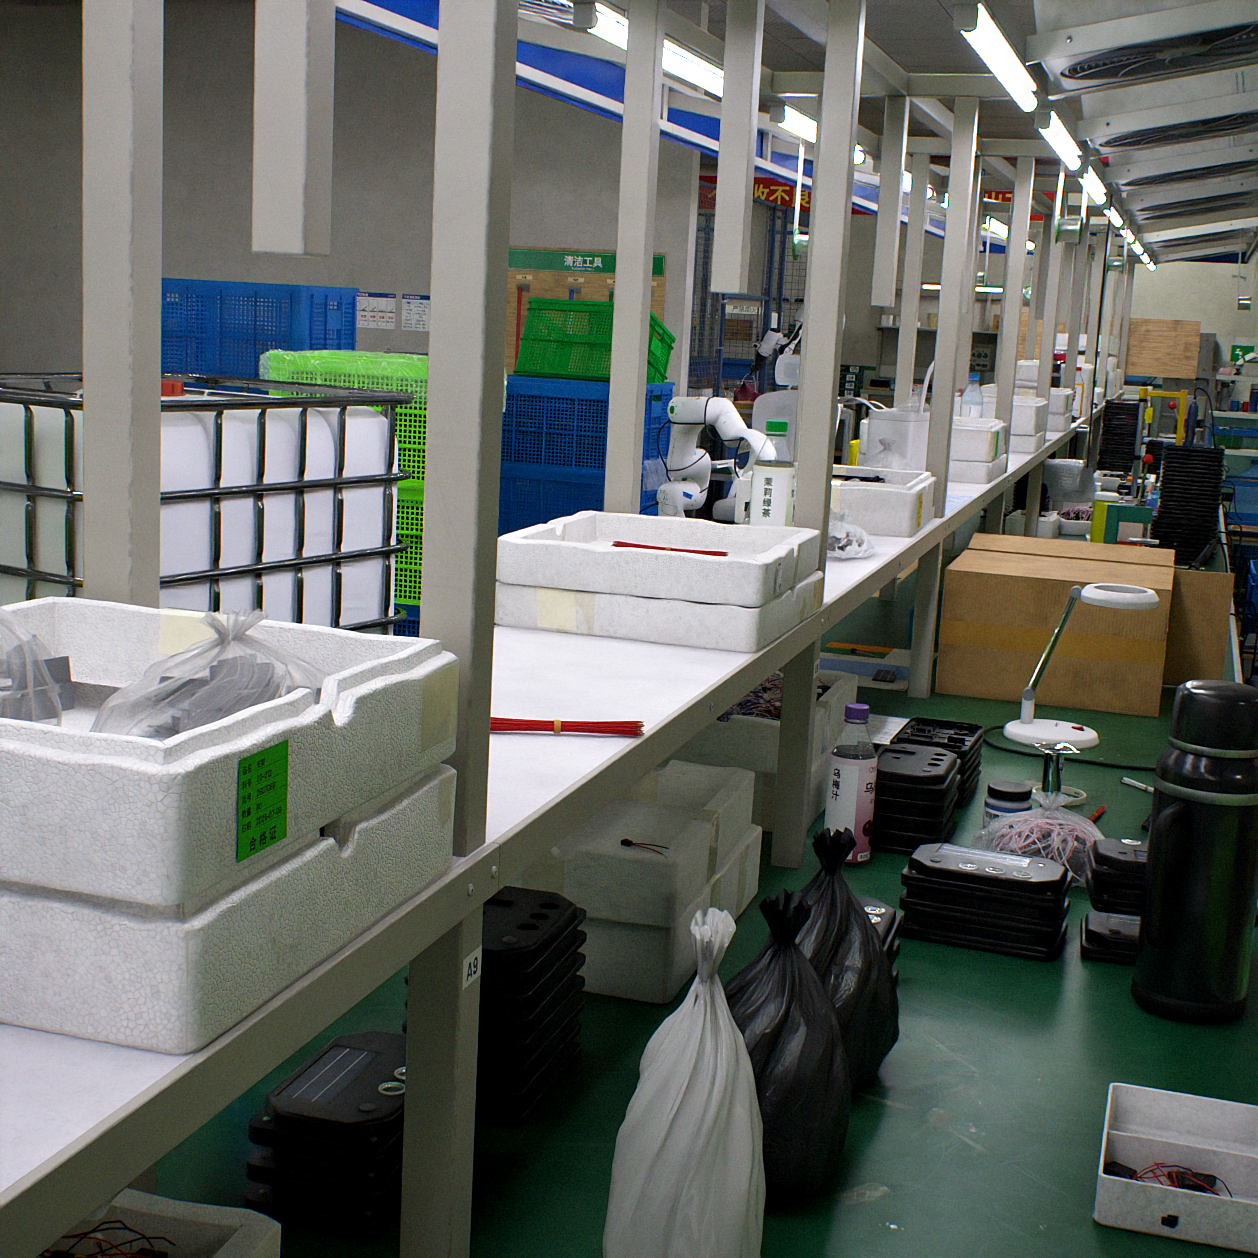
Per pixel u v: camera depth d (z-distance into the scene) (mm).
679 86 4820
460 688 1215
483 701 1237
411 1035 1267
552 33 3576
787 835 2426
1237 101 3902
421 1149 1279
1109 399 9651
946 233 3412
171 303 6779
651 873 1891
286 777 964
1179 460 6008
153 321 1272
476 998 1283
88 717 1244
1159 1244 1479
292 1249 1401
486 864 1246
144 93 1233
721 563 2014
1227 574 3753
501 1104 1638
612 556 2048
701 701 1780
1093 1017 1959
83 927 894
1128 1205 1494
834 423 2347
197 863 887
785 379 10424
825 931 1698
